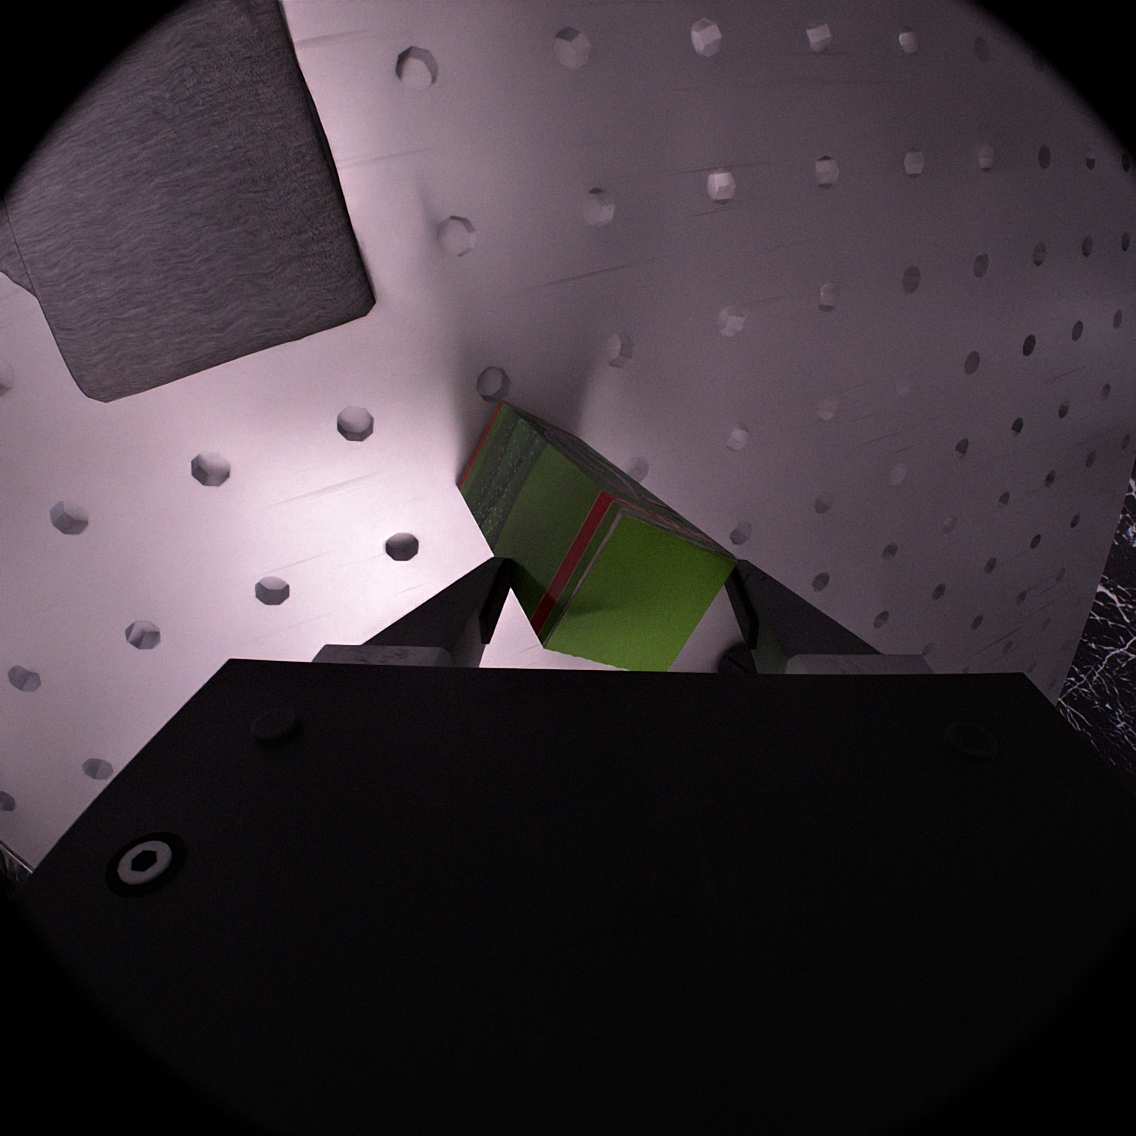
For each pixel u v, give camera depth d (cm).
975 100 22.7
